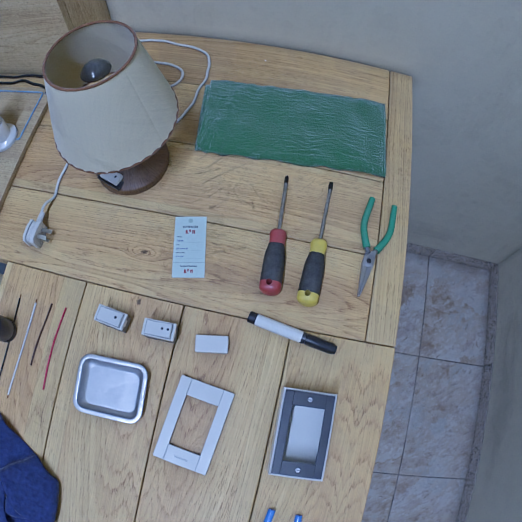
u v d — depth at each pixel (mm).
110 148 552
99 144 543
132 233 697
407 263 1613
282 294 666
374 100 791
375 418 603
